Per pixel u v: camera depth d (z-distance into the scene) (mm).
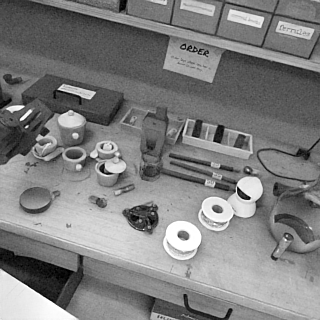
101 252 625
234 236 707
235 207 749
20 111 625
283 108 987
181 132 989
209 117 1068
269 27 707
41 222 654
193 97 1038
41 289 1240
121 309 1235
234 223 737
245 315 672
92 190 744
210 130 1001
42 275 1284
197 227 710
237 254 672
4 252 1333
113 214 700
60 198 710
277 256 663
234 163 911
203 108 1053
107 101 980
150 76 1029
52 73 1112
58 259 718
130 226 682
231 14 708
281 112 997
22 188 715
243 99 1001
